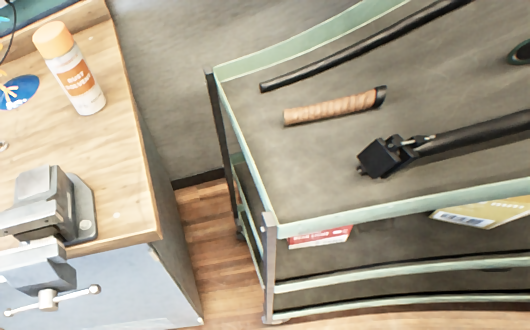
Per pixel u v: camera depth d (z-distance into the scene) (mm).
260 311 1285
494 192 495
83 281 850
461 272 974
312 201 594
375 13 689
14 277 542
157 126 1294
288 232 575
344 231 792
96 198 674
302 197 604
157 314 1133
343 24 692
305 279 842
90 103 748
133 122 715
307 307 1073
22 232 590
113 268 782
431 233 781
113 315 1131
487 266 729
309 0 923
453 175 534
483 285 955
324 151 620
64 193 635
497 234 754
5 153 847
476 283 959
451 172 537
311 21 963
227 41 991
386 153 523
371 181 567
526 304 1060
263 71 747
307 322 1205
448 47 621
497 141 540
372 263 795
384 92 592
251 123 707
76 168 728
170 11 913
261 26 958
